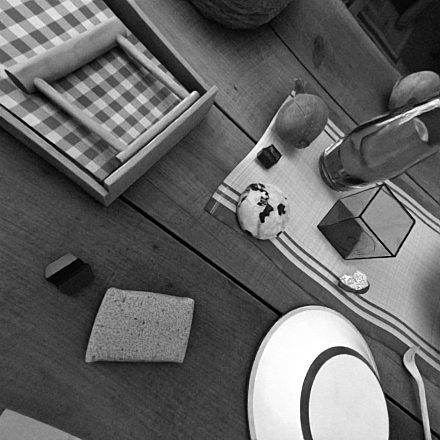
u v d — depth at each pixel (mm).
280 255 357
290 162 400
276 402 286
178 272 294
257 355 306
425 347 434
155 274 283
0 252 235
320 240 394
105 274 263
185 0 374
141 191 295
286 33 450
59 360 237
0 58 242
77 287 240
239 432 289
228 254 325
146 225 289
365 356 335
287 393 285
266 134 390
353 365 310
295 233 376
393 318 421
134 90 286
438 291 479
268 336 317
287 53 443
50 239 251
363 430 297
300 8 475
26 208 249
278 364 300
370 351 379
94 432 239
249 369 307
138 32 307
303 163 411
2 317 228
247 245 339
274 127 399
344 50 508
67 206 262
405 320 431
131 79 287
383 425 309
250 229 327
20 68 229
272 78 419
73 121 254
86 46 256
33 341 233
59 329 241
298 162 407
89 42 258
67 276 245
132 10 291
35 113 243
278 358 303
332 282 386
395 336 414
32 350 231
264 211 327
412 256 473
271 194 338
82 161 250
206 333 294
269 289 340
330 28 501
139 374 259
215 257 317
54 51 243
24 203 249
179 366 275
